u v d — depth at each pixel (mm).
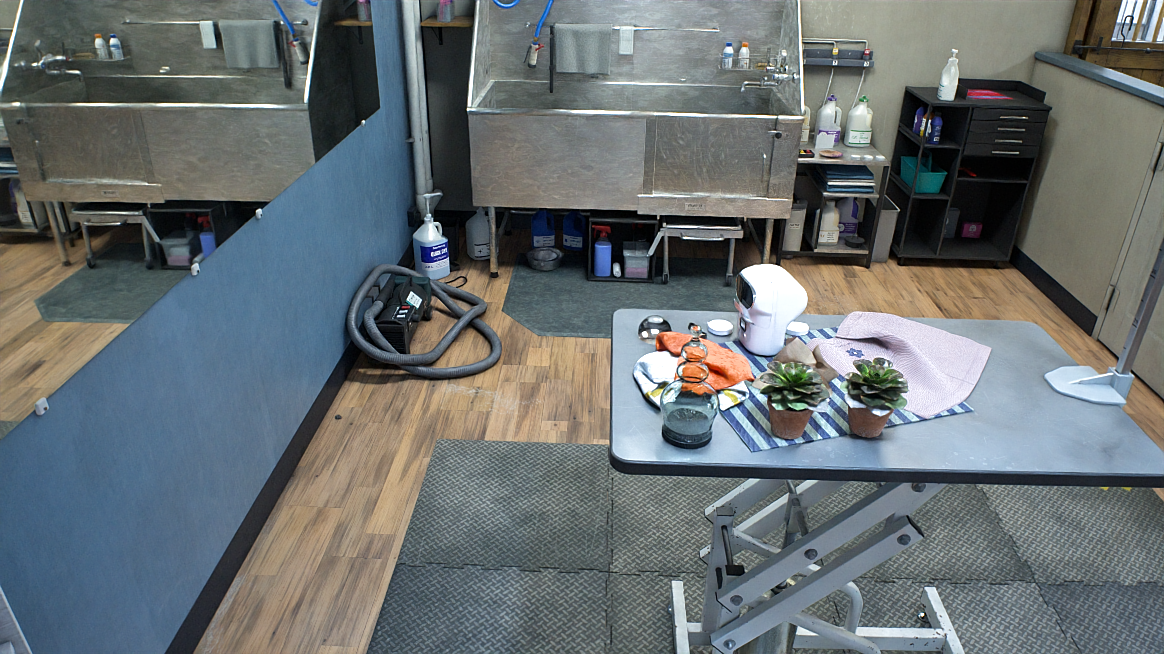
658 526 2402
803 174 4382
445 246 3930
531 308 3684
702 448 1306
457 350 3347
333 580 2195
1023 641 2025
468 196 4537
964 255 4182
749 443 1315
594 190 3749
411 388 3079
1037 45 4046
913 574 2236
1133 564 2270
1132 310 3276
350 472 2618
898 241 4340
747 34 4028
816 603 2139
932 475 1266
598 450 2734
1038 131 3828
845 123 4273
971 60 4095
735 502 1798
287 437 2573
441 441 2763
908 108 4171
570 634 2036
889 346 1592
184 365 1914
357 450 2724
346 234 3107
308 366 2744
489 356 3226
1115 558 2293
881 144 4320
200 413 1999
